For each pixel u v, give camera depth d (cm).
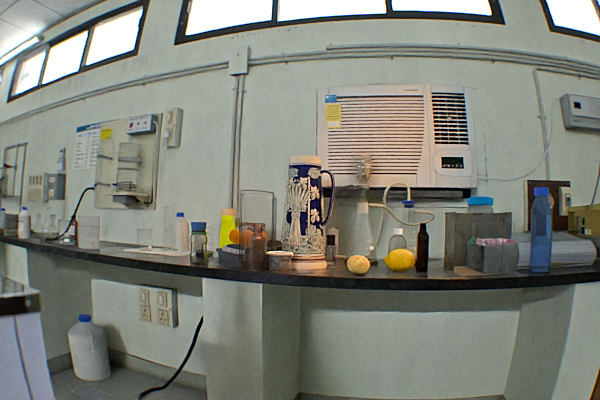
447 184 130.3
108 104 192.8
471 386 131.2
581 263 89.2
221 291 110.5
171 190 175.5
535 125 130.8
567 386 77.3
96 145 192.7
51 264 158.1
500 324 130.5
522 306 125.7
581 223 103.2
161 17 187.4
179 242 149.5
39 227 206.6
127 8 198.6
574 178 124.1
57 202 201.3
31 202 211.1
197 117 174.1
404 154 135.4
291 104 161.4
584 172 122.4
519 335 123.3
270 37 166.6
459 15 142.9
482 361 131.1
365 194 142.3
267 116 164.1
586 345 77.0
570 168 124.9
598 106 112.8
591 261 87.3
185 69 176.1
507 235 101.7
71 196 197.2
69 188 198.2
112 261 119.8
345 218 152.1
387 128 137.7
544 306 102.7
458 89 130.4
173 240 149.9
